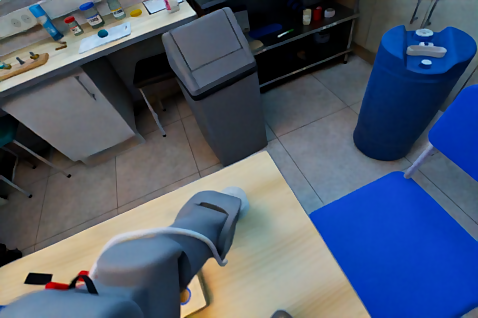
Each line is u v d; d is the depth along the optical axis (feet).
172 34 3.040
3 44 4.530
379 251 2.176
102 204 4.967
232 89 3.530
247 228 1.613
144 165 5.428
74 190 5.365
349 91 5.678
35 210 5.217
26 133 6.047
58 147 4.794
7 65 3.803
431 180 3.975
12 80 3.705
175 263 0.625
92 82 4.128
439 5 3.811
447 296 1.873
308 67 5.895
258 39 5.294
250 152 4.907
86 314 0.364
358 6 5.440
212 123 3.791
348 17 5.224
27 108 3.993
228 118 3.903
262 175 1.850
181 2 4.379
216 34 3.193
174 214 1.782
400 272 2.041
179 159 5.339
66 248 1.769
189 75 3.160
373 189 2.553
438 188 3.868
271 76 5.851
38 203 5.330
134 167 5.449
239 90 3.615
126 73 5.912
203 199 1.190
